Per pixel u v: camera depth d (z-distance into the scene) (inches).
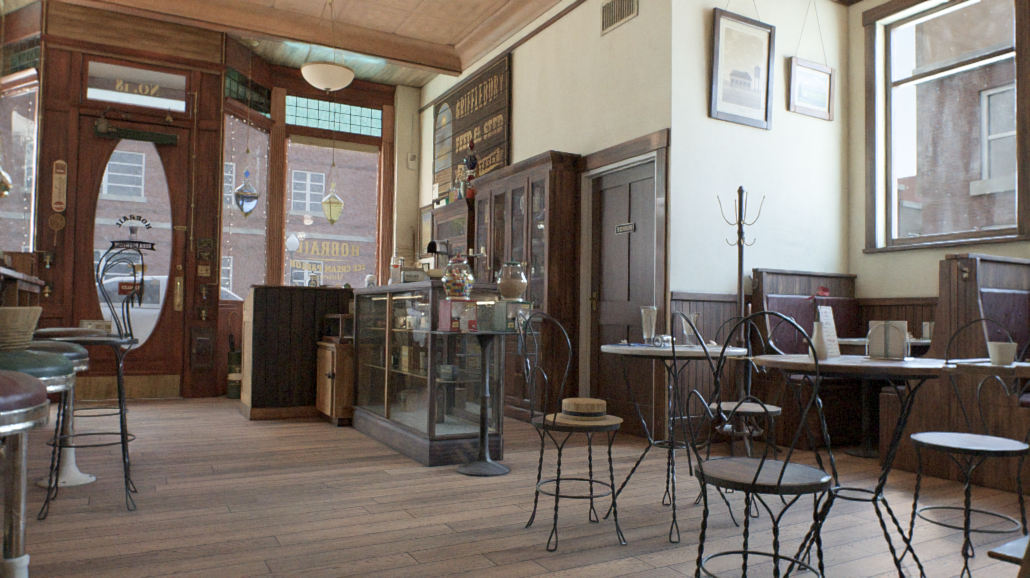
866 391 178.44
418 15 268.12
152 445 176.59
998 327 150.34
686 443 74.71
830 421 188.24
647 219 201.28
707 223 193.62
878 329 87.36
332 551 99.59
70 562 92.87
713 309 194.00
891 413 162.19
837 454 178.48
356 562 95.31
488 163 280.03
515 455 171.87
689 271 190.09
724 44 195.84
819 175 217.11
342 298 236.32
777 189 207.66
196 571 90.73
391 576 90.38
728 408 125.80
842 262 221.88
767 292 200.69
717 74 194.06
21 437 73.57
